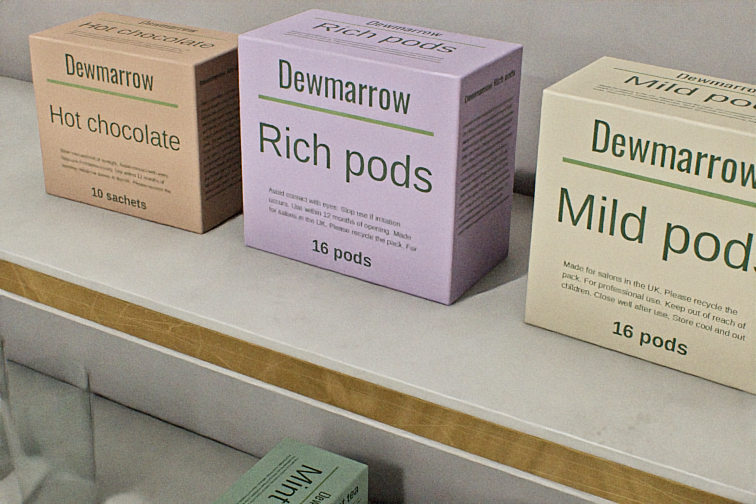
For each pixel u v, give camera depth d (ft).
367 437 2.839
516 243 2.139
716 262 1.639
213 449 3.088
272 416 2.983
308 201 1.985
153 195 2.162
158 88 2.057
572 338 1.825
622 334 1.770
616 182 1.682
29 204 2.256
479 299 1.937
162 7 2.661
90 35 2.163
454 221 1.847
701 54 2.065
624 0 2.100
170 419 3.197
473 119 1.816
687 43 2.070
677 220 1.650
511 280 2.003
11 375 3.396
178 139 2.080
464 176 1.838
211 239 2.127
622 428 1.600
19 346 3.433
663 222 1.663
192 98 2.028
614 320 1.769
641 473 1.541
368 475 2.887
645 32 2.103
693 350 1.711
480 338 1.819
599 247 1.737
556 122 1.702
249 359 1.840
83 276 1.982
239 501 2.525
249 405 3.012
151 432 3.152
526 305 1.850
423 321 1.865
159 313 1.910
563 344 1.807
